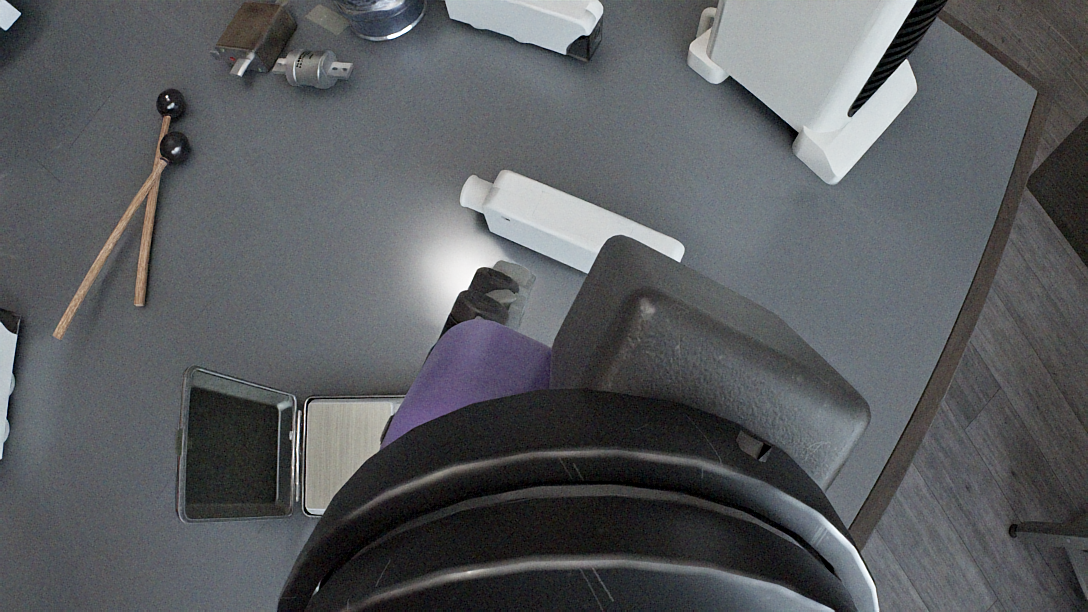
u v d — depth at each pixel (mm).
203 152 418
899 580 1080
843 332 359
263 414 328
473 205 362
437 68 423
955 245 370
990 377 1175
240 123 422
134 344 380
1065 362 1169
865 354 355
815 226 378
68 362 380
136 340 381
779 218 380
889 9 248
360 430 344
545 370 85
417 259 385
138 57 453
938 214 376
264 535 344
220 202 405
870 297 364
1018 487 1106
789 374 58
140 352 379
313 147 411
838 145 367
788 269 371
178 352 377
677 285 65
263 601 333
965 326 355
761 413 59
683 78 411
